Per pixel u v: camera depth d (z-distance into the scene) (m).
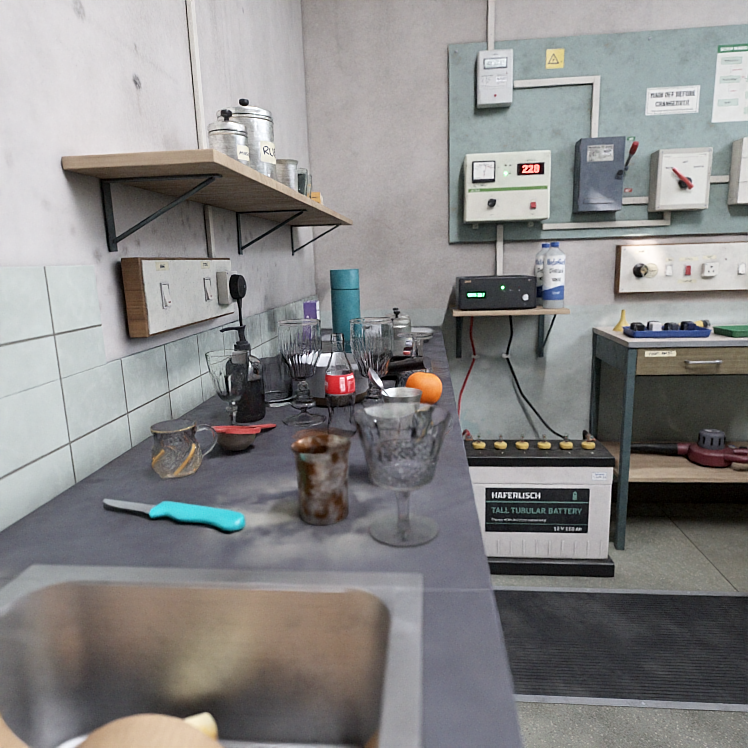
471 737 0.344
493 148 2.291
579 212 2.255
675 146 2.226
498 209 2.213
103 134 0.868
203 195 1.096
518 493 1.958
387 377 1.409
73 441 0.768
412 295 2.461
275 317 1.792
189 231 1.179
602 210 2.213
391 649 0.420
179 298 1.020
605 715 1.383
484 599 0.483
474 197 2.212
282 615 0.512
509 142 2.281
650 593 1.867
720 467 2.151
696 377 2.417
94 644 0.536
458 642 0.430
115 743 0.435
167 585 0.519
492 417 2.536
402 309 2.477
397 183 2.373
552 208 2.316
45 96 0.737
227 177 0.880
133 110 0.958
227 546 0.587
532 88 2.233
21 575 0.538
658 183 2.181
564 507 1.953
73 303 0.771
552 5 2.186
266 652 0.519
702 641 1.630
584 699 1.431
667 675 1.504
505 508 1.974
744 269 2.258
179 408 1.095
